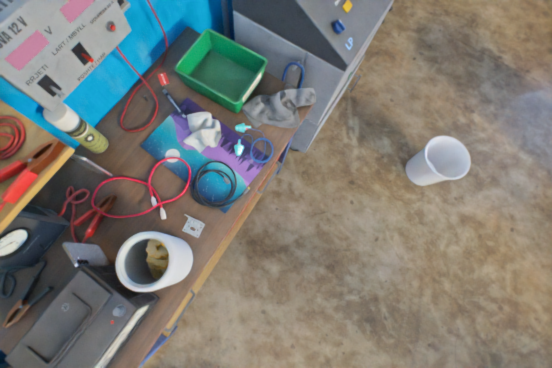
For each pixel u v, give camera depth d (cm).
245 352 152.2
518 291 166.9
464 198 181.6
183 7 99.6
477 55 213.7
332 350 154.1
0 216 50.9
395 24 218.7
